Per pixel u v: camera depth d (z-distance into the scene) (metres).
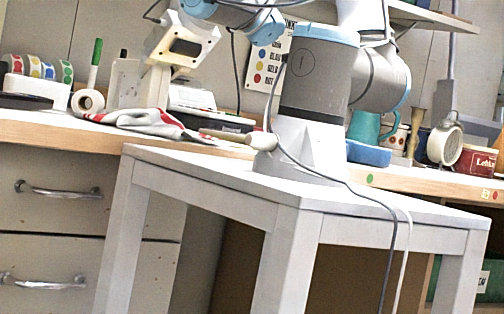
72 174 1.482
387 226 1.182
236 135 1.748
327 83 1.301
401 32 2.958
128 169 1.397
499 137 2.660
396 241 1.195
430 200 2.151
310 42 1.302
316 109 1.302
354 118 2.485
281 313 1.106
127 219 1.398
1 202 1.412
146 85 1.725
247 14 1.522
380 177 1.833
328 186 1.300
